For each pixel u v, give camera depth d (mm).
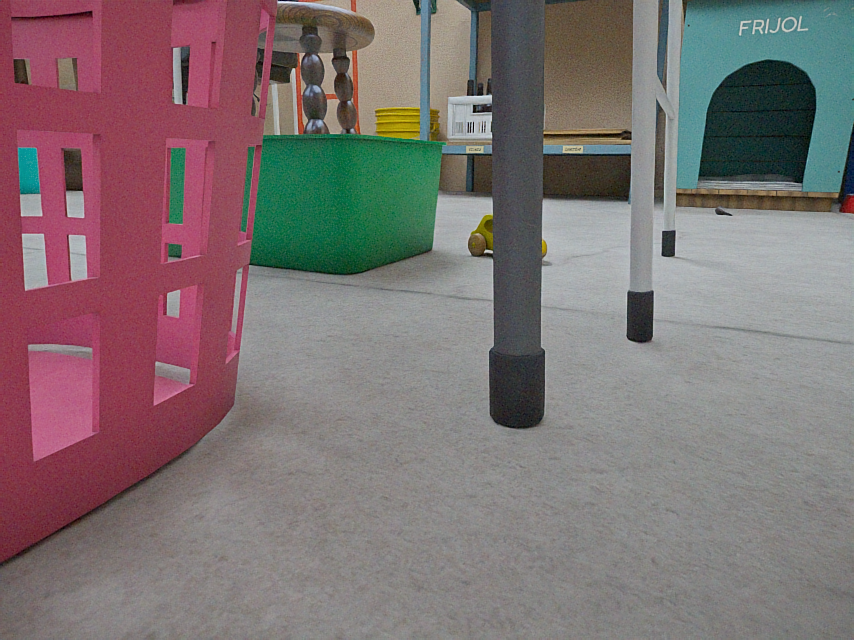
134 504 222
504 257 269
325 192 646
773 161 2189
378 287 612
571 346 420
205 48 325
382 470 248
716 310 529
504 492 232
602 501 227
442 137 2774
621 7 2313
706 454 264
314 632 162
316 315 498
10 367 170
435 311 515
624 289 614
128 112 184
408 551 196
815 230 1206
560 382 350
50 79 380
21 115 155
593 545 200
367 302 546
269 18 263
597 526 211
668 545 201
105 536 203
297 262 694
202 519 213
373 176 669
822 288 629
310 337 435
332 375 358
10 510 182
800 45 1618
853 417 305
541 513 218
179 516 214
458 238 1020
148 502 223
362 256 679
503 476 244
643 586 181
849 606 174
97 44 170
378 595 176
